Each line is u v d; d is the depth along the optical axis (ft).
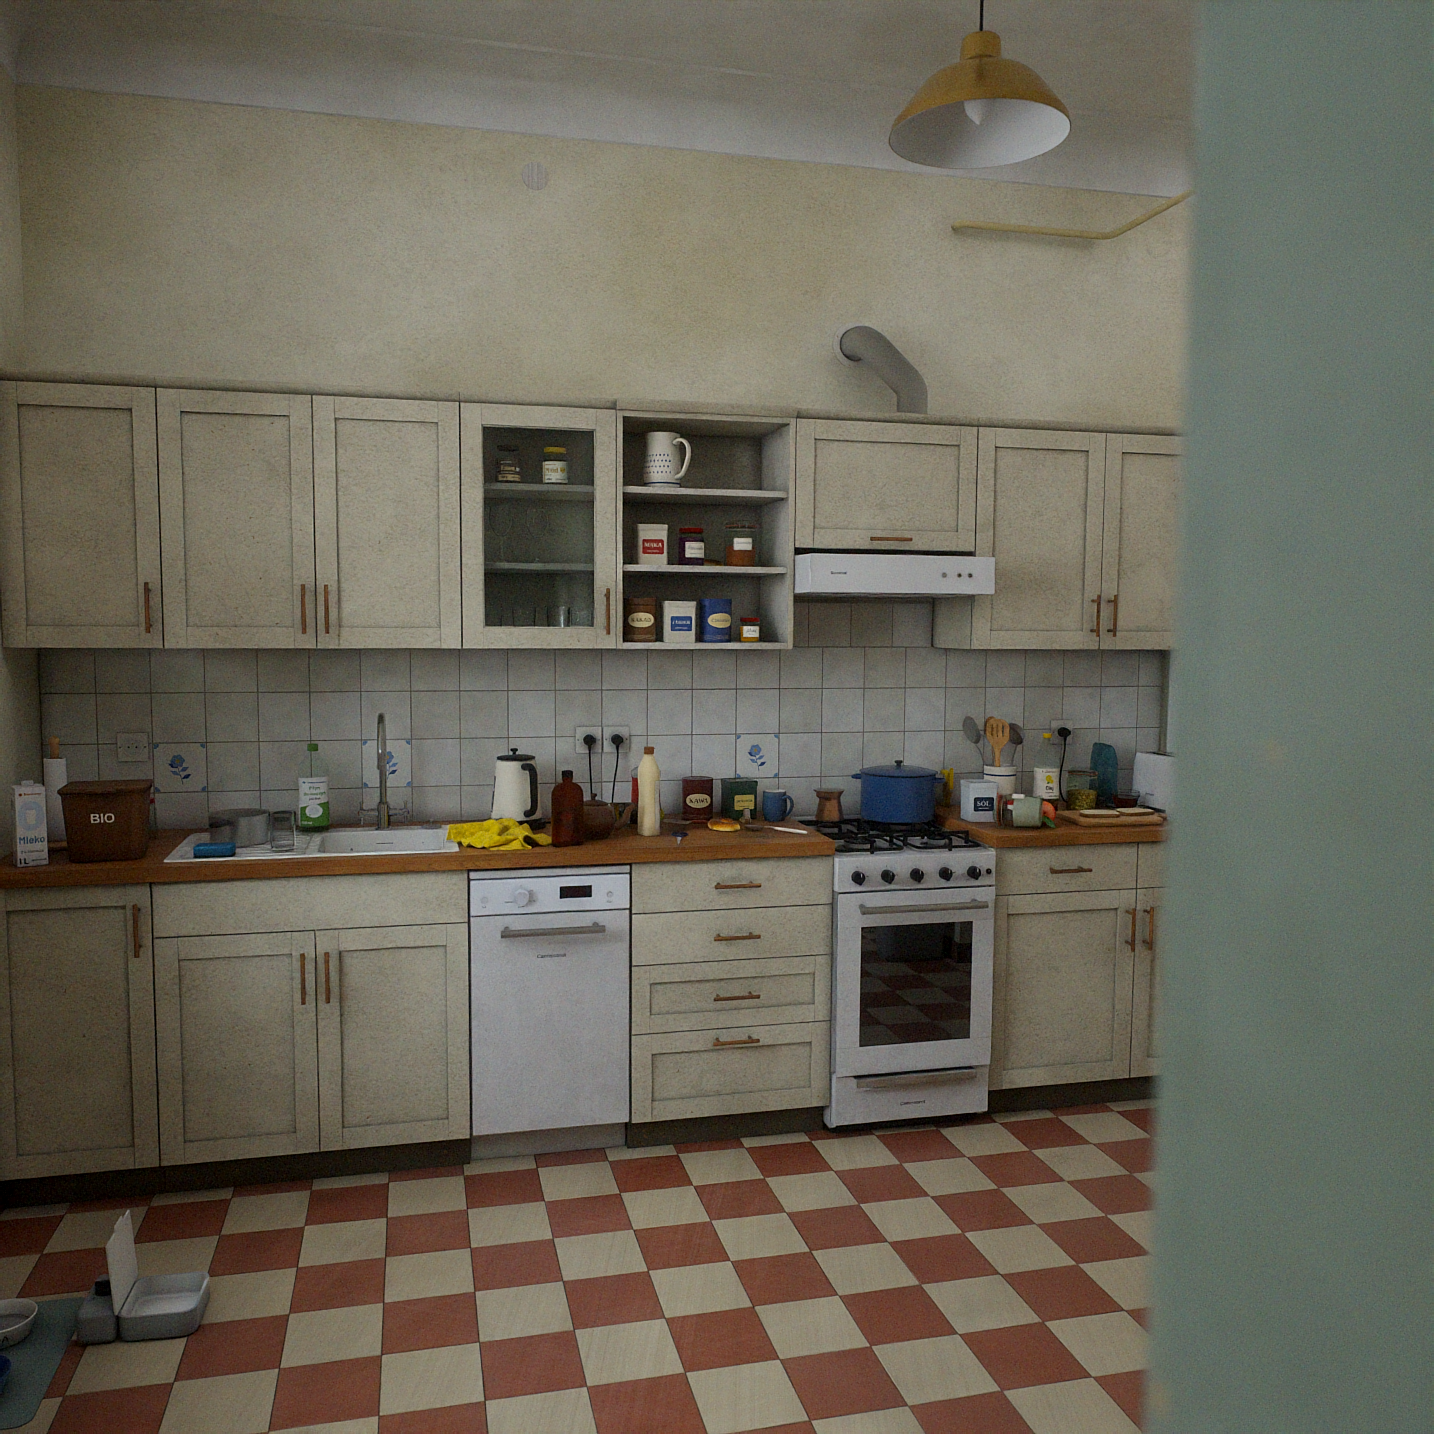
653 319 12.763
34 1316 8.561
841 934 11.642
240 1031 10.568
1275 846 0.759
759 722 13.378
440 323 12.266
